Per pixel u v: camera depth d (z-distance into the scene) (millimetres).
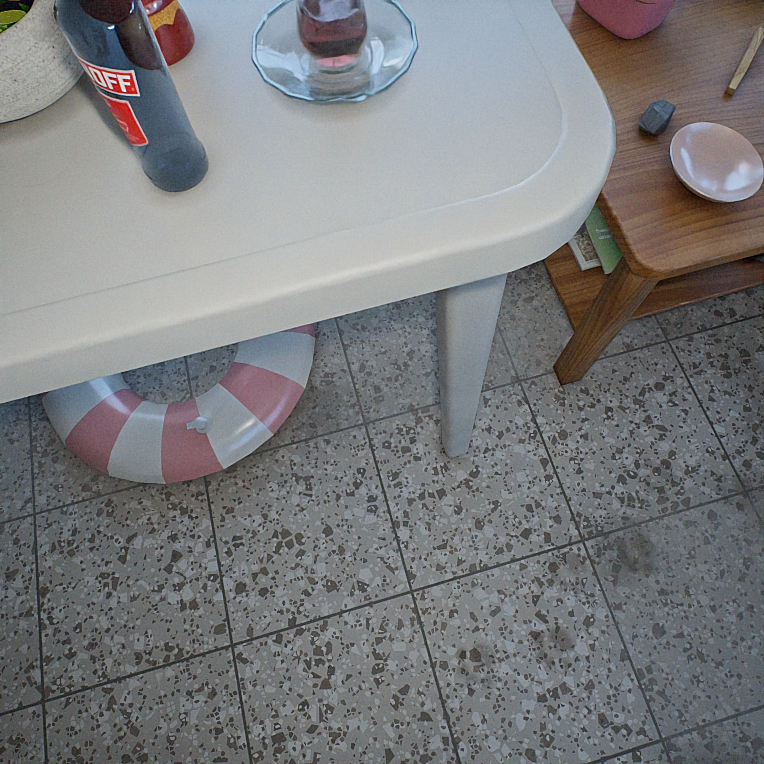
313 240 350
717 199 660
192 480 1027
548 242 372
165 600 953
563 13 817
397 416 1062
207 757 869
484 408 1063
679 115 742
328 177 369
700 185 694
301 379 1037
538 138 376
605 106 383
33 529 1002
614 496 998
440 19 420
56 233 358
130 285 342
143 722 888
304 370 1044
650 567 953
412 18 421
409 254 345
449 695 891
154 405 1020
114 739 881
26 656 927
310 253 346
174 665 917
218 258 348
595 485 1006
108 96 299
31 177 375
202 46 416
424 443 1042
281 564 970
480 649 914
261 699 896
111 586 964
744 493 994
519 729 872
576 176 362
